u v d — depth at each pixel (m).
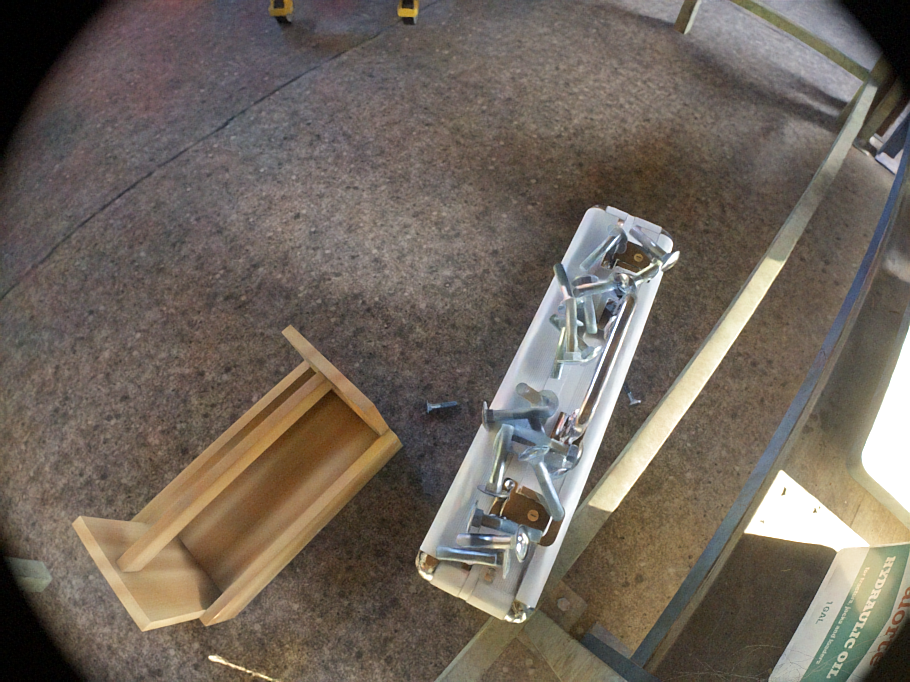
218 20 1.202
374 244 0.874
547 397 0.359
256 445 0.522
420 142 0.989
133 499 0.669
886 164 1.036
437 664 0.597
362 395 0.534
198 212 0.899
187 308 0.808
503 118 1.028
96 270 0.839
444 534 0.324
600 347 0.365
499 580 0.314
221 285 0.829
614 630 0.619
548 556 0.321
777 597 0.444
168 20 1.217
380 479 0.698
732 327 0.619
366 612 0.622
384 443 0.636
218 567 0.623
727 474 0.713
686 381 0.584
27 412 0.716
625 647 0.605
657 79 1.116
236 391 0.748
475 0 1.245
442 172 0.954
